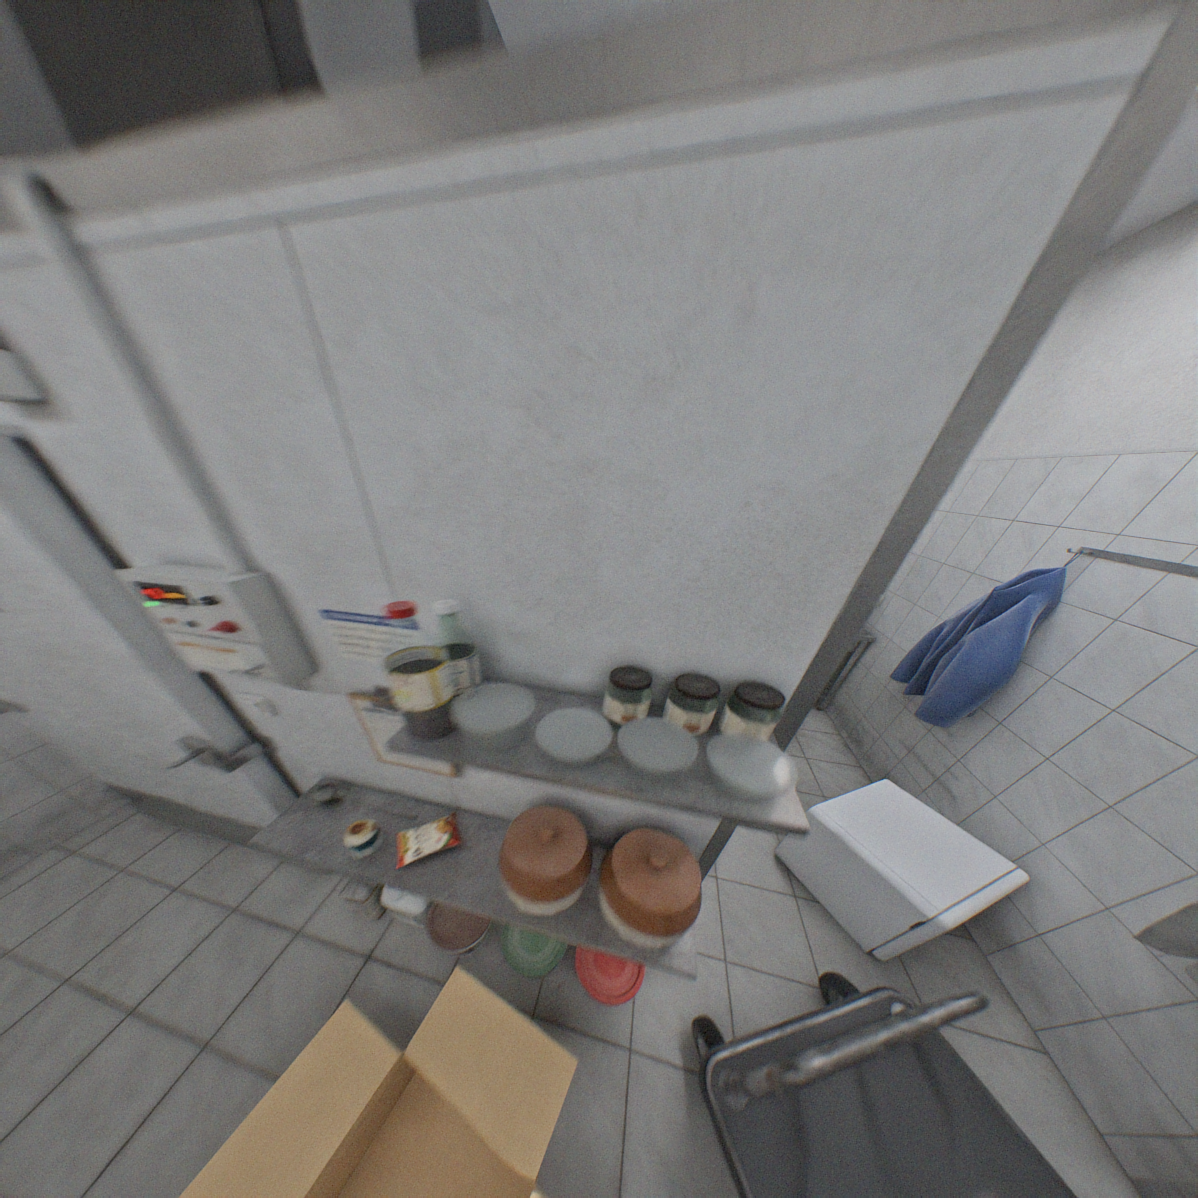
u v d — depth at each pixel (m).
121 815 1.714
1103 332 1.261
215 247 0.383
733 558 0.442
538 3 0.654
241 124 0.323
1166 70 0.215
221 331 0.431
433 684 0.466
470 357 0.386
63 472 0.631
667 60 0.253
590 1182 0.850
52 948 1.240
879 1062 0.881
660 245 0.306
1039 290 0.271
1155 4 0.205
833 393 0.334
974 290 0.280
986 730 1.410
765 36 0.239
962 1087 0.847
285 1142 0.746
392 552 0.560
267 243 0.371
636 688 0.505
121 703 0.961
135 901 1.378
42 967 1.193
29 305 0.470
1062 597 1.235
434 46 0.391
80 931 1.287
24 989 1.142
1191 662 0.921
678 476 0.404
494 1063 0.851
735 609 0.479
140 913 1.341
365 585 0.614
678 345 0.340
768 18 0.235
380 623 0.659
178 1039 1.049
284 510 0.563
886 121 0.248
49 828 1.545
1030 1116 0.949
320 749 1.021
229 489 0.565
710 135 0.268
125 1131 0.903
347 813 1.008
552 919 0.778
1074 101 0.228
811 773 2.036
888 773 1.877
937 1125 0.796
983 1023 1.111
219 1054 1.024
